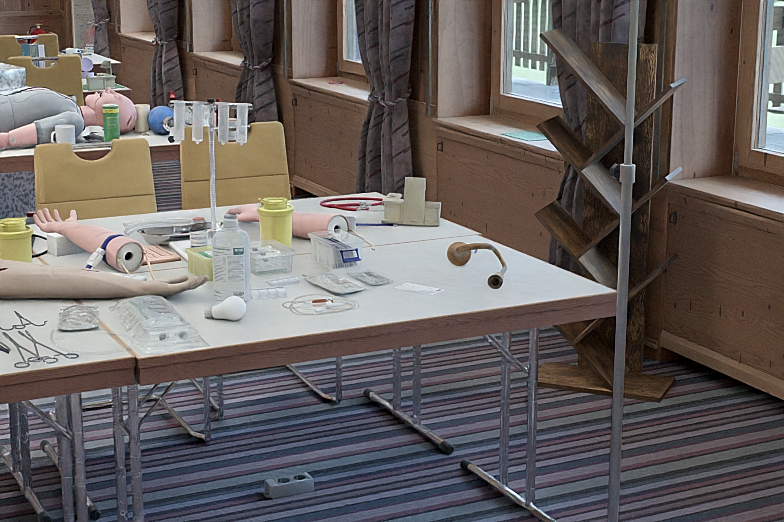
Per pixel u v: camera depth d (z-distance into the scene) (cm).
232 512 415.6
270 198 414.6
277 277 387.3
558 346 574.5
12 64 752.6
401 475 443.1
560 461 454.5
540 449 464.6
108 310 355.1
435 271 394.0
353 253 397.2
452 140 687.4
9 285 360.0
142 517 358.1
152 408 358.0
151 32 1185.5
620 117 494.8
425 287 376.2
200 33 1018.9
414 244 425.8
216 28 1023.4
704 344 529.1
